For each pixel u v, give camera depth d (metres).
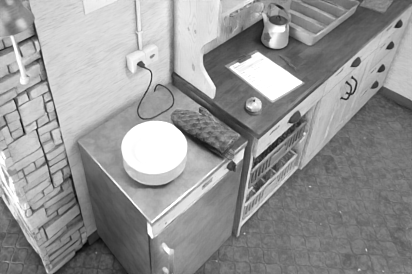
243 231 2.275
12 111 1.476
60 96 1.598
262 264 2.128
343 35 2.270
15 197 1.748
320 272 2.087
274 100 1.863
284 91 1.908
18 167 1.612
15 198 1.830
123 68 1.784
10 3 1.090
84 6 1.477
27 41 1.400
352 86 2.462
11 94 1.431
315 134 2.381
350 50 2.157
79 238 2.160
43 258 2.029
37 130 1.621
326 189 2.476
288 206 2.391
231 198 1.894
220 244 2.091
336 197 2.431
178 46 1.927
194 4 1.704
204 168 1.599
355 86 2.344
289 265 2.121
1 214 2.400
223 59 2.124
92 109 1.762
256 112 1.793
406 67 2.885
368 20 2.386
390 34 2.541
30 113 1.535
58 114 1.634
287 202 2.413
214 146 1.637
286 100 1.866
